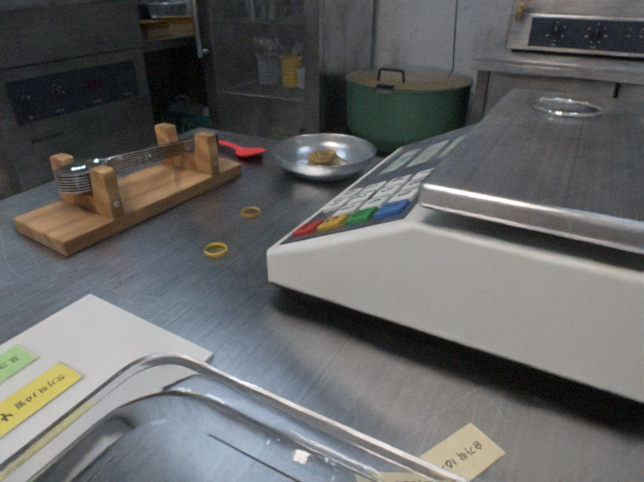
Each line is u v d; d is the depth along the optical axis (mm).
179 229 467
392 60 2292
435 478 232
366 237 296
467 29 2068
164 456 244
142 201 488
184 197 522
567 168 274
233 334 329
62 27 1558
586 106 406
